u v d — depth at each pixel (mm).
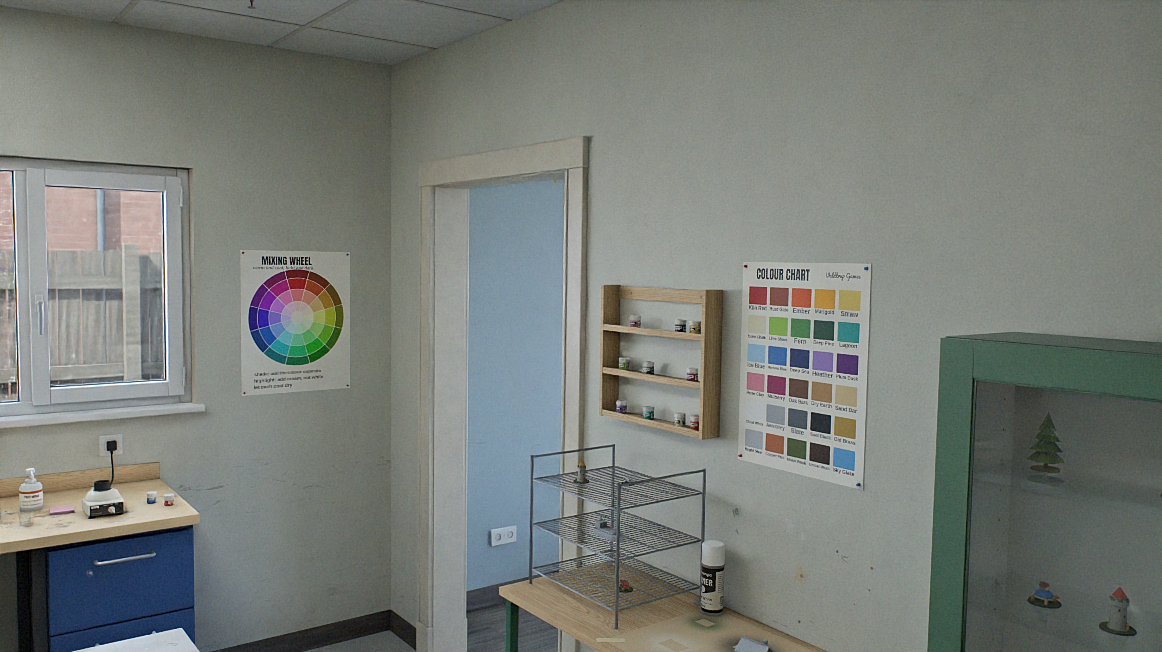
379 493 4401
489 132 3604
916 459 2118
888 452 2178
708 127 2631
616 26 2953
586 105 3093
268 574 4097
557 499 5054
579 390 3132
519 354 4840
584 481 2721
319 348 4172
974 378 1703
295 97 4035
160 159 3718
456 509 4148
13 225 3496
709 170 2632
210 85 3816
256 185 3957
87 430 3620
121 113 3621
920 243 2094
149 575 3210
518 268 4801
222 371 3920
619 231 2970
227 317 3918
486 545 4791
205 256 3848
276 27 3617
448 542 4134
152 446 3769
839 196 2271
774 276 2445
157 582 3228
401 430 4323
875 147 2183
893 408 2163
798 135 2369
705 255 2655
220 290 3893
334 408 4236
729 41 2555
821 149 2311
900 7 2118
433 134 3981
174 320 3820
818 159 2319
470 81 3712
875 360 2200
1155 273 1703
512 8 3291
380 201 4309
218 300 3891
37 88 3444
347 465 4293
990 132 1952
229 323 3925
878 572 2210
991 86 1948
